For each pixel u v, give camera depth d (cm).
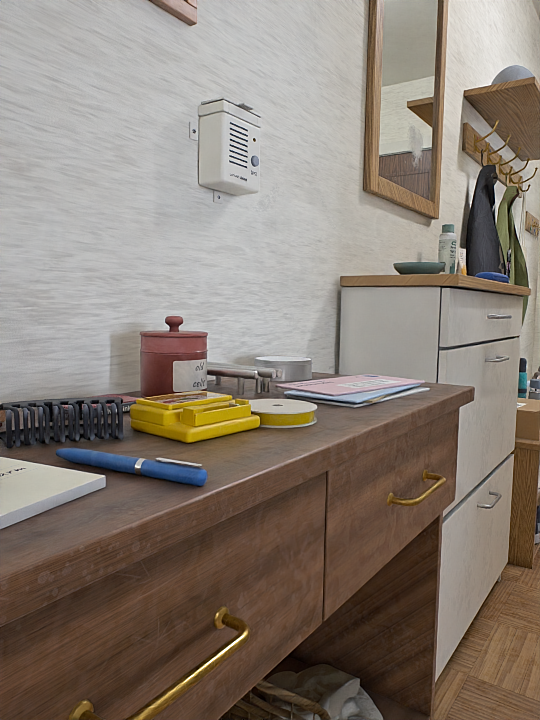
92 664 33.2
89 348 77.1
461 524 140.0
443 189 194.9
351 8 132.0
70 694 32.0
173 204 88.5
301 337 123.2
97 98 75.5
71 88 72.2
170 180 87.6
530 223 313.1
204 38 91.8
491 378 155.9
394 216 161.1
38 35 68.0
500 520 178.7
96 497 36.7
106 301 79.0
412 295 124.1
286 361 95.2
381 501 68.3
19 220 67.5
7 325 67.2
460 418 132.9
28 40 67.0
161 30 84.0
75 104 72.8
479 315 140.9
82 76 73.4
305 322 124.2
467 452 140.1
